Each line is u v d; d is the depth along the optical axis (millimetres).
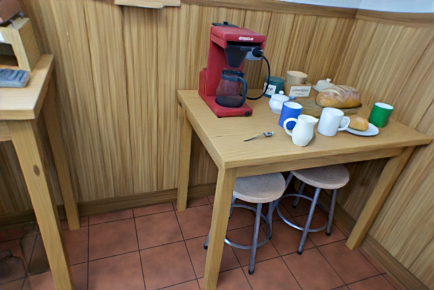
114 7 1140
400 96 1363
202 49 1353
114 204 1642
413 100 1311
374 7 1455
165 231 1586
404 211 1407
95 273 1329
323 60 1638
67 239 1473
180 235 1573
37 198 886
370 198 1466
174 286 1316
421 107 1284
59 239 997
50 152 1357
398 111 1378
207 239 1484
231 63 1114
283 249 1573
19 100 749
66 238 1477
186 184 1633
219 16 1301
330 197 1853
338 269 1504
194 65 1380
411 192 1359
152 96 1387
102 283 1292
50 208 920
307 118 1031
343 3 1492
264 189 1262
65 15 1100
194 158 1679
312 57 1600
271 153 964
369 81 1509
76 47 1166
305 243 1630
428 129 1267
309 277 1440
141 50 1259
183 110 1383
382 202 1450
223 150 945
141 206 1722
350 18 1548
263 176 1348
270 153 963
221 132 1056
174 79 1381
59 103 1256
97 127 1372
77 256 1395
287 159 985
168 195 1752
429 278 1352
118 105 1352
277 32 1444
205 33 1318
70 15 1105
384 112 1225
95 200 1582
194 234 1590
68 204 1432
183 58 1343
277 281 1399
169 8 1211
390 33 1387
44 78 906
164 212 1710
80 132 1356
